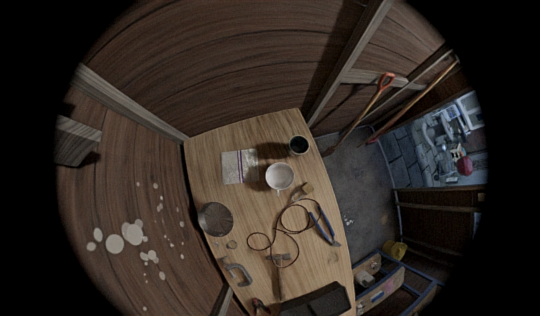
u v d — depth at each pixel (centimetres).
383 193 129.8
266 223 42.9
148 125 29.7
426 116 174.9
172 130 41.7
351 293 33.9
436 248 48.7
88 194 8.4
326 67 35.0
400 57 25.4
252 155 47.8
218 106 42.9
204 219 41.2
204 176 45.9
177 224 33.6
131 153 22.8
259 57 26.8
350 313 29.4
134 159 23.8
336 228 42.7
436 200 63.2
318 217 43.7
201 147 48.4
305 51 27.0
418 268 55.2
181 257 27.2
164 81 22.1
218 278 37.3
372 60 30.3
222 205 42.7
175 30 11.4
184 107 35.5
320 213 42.1
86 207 7.3
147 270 14.0
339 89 51.2
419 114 68.7
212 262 40.8
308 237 41.9
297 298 33.8
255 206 44.2
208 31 14.9
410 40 15.0
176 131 44.7
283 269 38.6
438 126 121.1
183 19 10.0
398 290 49.3
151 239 20.5
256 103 49.2
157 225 24.9
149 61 14.5
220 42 18.8
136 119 24.3
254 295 34.8
